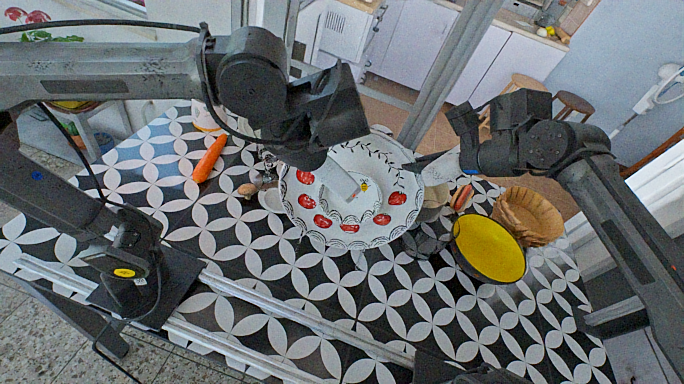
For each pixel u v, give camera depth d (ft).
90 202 1.282
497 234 2.709
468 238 2.750
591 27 7.984
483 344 2.163
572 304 2.614
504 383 1.451
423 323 2.153
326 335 1.933
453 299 2.346
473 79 9.141
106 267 1.379
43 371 3.390
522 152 1.241
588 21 7.918
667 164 3.868
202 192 2.415
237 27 3.495
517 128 1.274
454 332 2.167
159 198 2.282
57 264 1.813
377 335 2.015
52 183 1.154
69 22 0.814
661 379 4.081
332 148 1.951
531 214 3.061
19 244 1.833
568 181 1.084
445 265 2.546
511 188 3.019
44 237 1.895
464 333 2.182
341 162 1.943
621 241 0.926
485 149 1.441
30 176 1.088
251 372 1.701
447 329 2.169
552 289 2.669
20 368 3.359
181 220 2.208
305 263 2.231
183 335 1.692
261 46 0.808
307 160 1.127
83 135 4.416
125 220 1.521
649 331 4.426
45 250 1.847
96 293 1.691
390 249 2.511
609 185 0.929
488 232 2.743
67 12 3.994
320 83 0.952
